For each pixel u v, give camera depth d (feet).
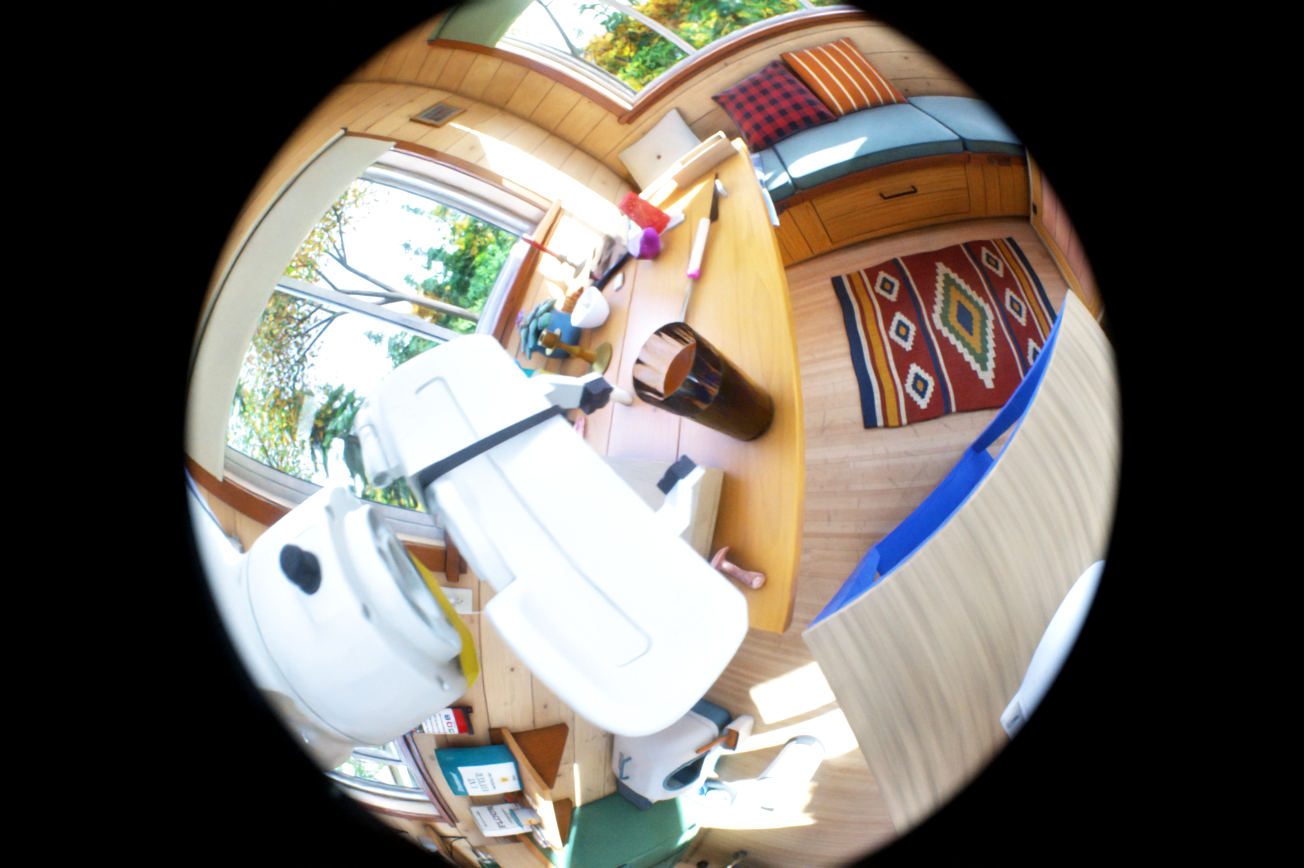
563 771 1.947
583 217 3.307
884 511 2.266
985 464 1.269
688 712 2.580
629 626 0.272
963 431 1.739
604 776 2.294
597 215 3.489
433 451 0.296
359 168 0.924
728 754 2.314
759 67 1.458
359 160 0.865
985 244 1.275
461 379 0.380
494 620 0.206
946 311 1.920
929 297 2.088
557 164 2.999
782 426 0.911
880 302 2.599
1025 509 0.248
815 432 3.055
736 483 0.990
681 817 1.653
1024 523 0.242
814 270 3.381
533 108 2.314
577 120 2.706
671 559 0.334
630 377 1.619
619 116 2.655
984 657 0.197
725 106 2.199
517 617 0.204
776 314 1.011
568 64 1.645
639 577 0.306
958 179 0.935
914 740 0.212
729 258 1.264
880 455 2.430
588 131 2.952
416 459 0.278
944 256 1.847
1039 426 0.237
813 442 3.049
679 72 1.768
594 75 1.961
